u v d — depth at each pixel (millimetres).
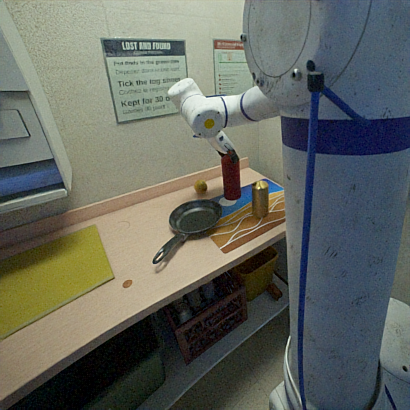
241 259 725
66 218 783
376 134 163
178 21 863
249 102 607
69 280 586
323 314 222
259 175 1243
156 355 715
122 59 775
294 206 215
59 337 468
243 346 1190
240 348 1180
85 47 695
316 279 214
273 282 1303
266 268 1149
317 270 210
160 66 873
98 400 618
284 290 1252
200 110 607
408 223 774
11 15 583
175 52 894
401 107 163
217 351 940
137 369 677
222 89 1094
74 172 777
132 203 941
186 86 701
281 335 1252
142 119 890
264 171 1386
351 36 125
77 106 729
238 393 1000
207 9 922
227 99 697
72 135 742
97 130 791
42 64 642
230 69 1088
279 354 1156
